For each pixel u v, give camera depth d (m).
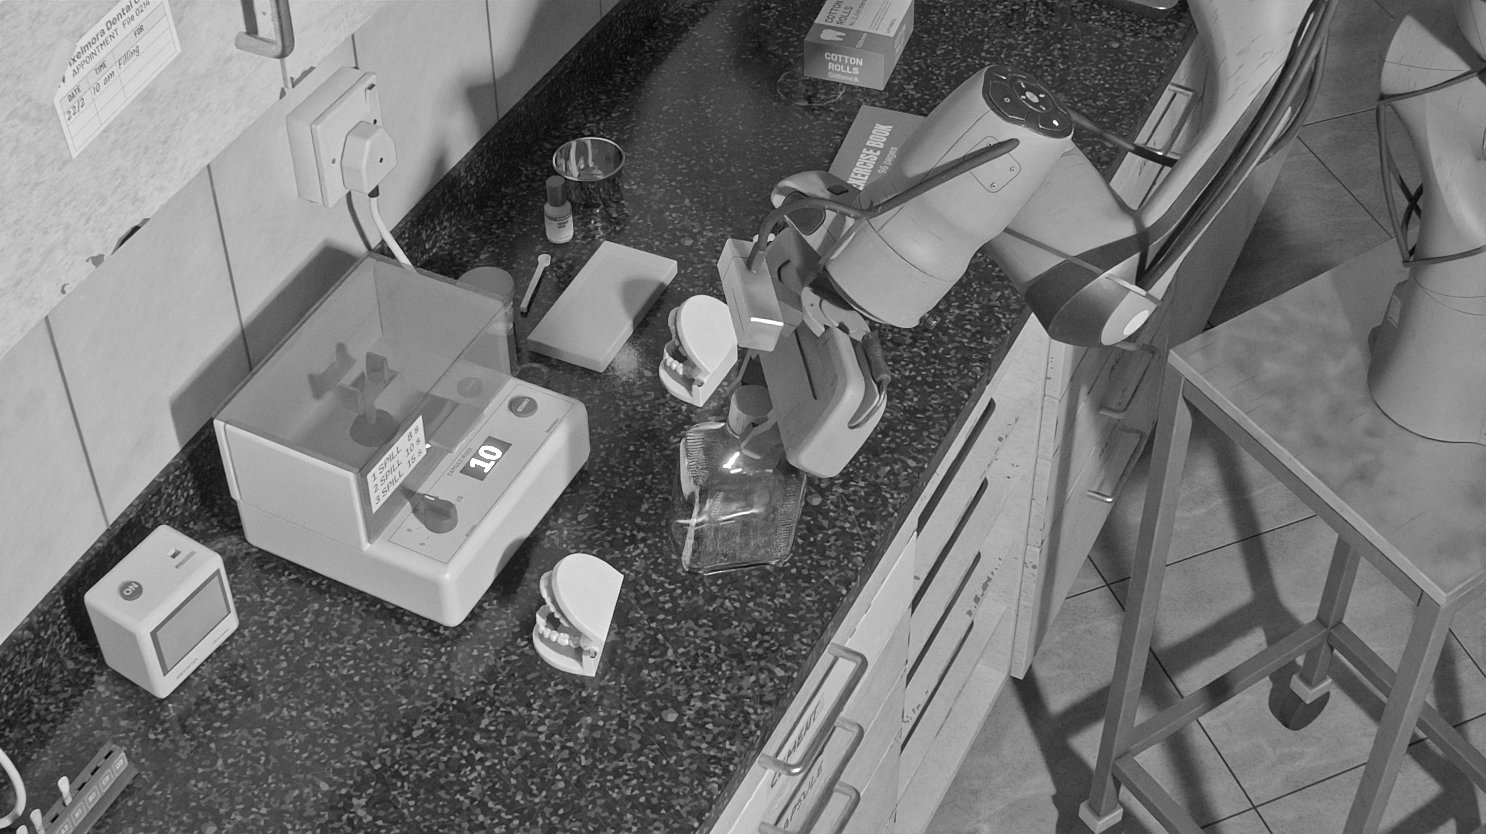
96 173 1.025
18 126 0.959
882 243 1.397
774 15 2.274
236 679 1.619
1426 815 2.548
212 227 1.664
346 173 1.743
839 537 1.718
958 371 1.858
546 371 1.868
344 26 1.189
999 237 1.444
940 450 1.803
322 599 1.678
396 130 1.874
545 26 2.064
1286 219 3.417
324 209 1.808
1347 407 1.921
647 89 2.176
